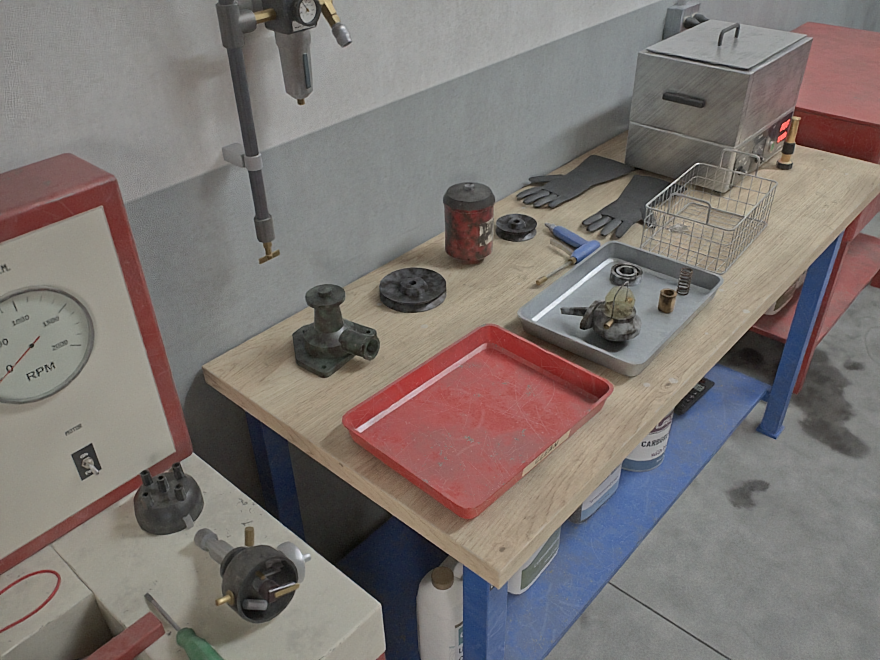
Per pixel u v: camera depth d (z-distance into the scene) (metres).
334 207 1.436
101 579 0.994
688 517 2.157
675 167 1.854
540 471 1.107
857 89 2.254
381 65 1.390
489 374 1.285
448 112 1.579
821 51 2.566
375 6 1.328
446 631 1.498
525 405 1.220
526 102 1.772
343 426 1.193
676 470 2.072
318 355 1.313
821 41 2.662
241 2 1.133
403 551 1.871
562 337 1.319
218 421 1.420
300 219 1.384
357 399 1.244
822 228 1.680
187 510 1.053
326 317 1.294
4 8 0.906
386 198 1.536
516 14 1.624
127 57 1.037
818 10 3.020
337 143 1.381
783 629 1.870
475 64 1.585
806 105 2.154
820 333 2.531
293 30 1.115
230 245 1.288
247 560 0.908
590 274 1.532
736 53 1.736
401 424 1.189
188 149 1.160
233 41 1.066
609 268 1.555
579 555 1.852
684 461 2.099
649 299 1.460
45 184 0.887
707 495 2.222
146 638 0.904
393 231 1.590
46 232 0.870
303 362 1.307
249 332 1.395
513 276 1.542
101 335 0.973
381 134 1.457
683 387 1.266
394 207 1.564
